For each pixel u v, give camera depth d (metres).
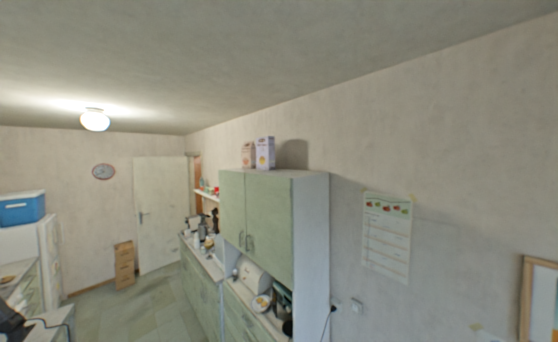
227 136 2.051
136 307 2.261
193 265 2.035
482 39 0.603
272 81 0.944
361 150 0.924
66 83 0.921
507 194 0.581
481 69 0.608
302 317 0.911
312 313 0.974
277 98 1.233
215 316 1.570
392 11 0.490
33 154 2.200
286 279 0.873
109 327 2.002
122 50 0.645
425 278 0.752
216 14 0.489
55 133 2.314
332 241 1.081
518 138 0.559
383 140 0.845
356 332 0.996
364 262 0.937
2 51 0.638
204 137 2.602
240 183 1.163
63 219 2.382
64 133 2.367
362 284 0.956
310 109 1.153
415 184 0.761
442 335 0.721
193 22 0.516
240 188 1.166
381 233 0.870
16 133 2.112
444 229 0.700
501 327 0.605
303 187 0.886
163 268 3.038
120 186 2.772
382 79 0.834
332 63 0.767
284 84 0.988
